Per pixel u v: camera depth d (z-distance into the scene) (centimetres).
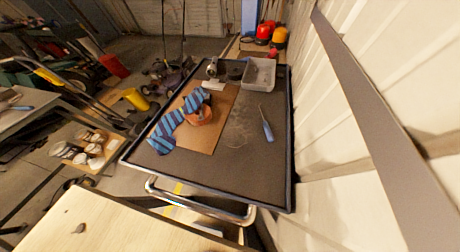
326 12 25.8
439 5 7.8
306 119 26.5
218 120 35.5
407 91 8.8
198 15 300.0
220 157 29.2
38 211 102.7
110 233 25.7
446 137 7.5
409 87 8.7
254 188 24.9
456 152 7.0
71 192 30.9
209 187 25.6
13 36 133.6
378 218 9.0
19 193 112.1
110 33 401.7
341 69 16.6
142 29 365.9
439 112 7.1
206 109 34.9
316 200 17.0
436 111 7.1
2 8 206.8
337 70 17.5
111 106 182.2
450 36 7.2
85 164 107.4
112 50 318.0
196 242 24.5
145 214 27.7
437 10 7.8
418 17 8.9
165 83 182.5
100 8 346.2
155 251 23.8
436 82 7.3
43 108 71.2
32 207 104.7
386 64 10.8
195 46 303.3
